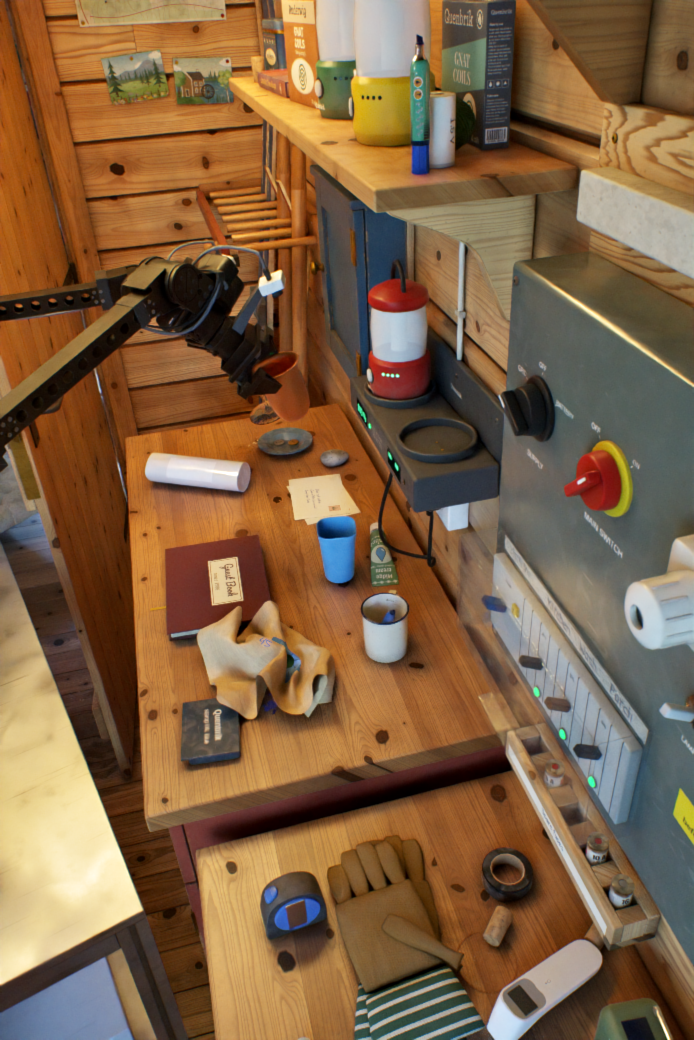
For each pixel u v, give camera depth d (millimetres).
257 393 1239
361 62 828
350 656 1227
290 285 2068
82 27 2005
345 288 1341
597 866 853
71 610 1795
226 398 2621
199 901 1166
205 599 1316
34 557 2967
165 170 2222
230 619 1212
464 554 1262
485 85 778
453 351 1132
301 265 1860
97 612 1984
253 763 1071
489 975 891
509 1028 813
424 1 799
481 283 997
